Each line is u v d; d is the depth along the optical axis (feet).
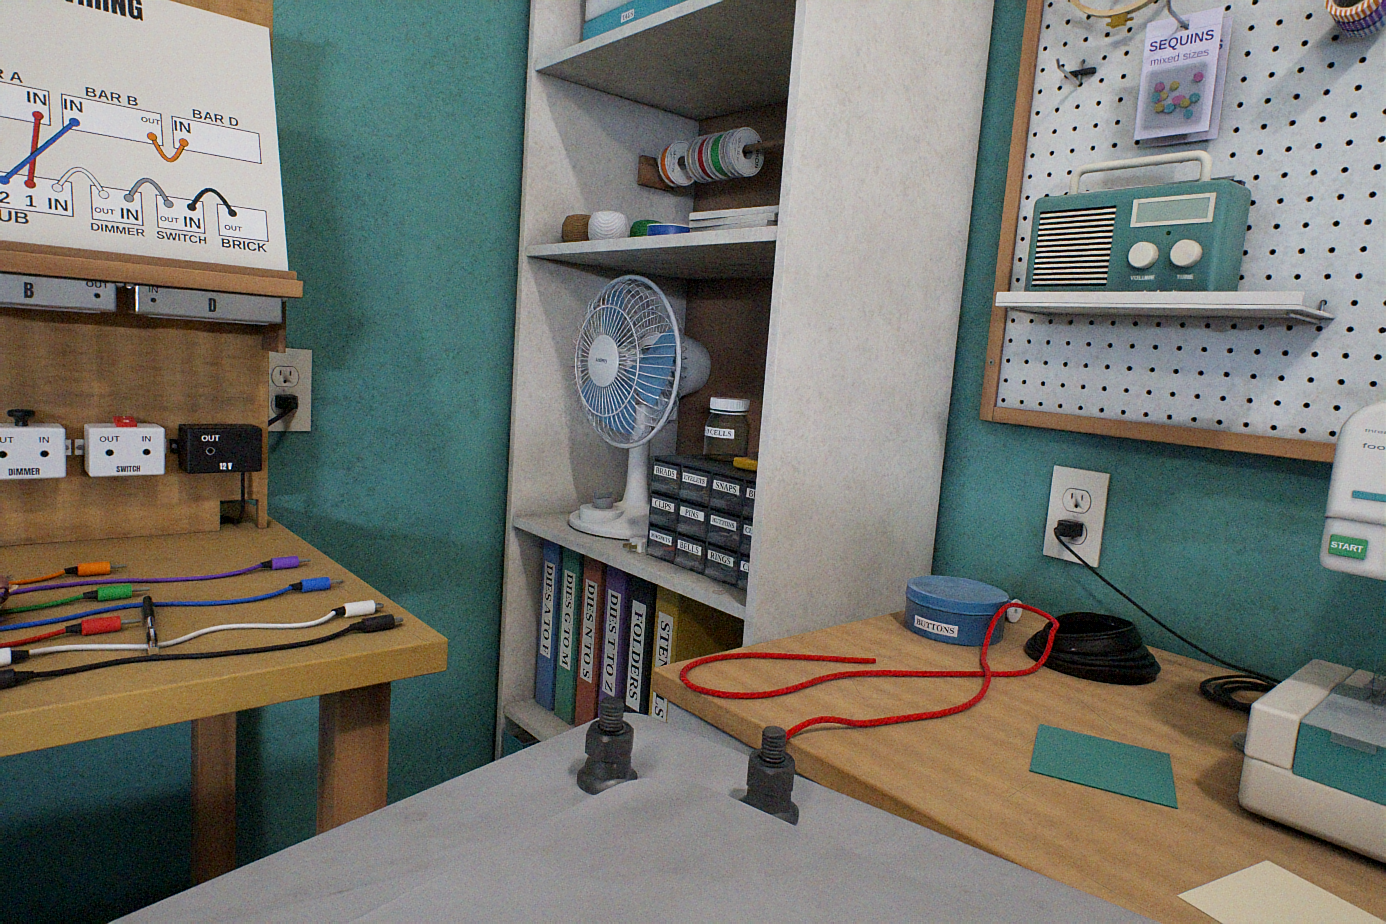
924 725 2.398
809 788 1.351
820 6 3.045
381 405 4.266
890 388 3.615
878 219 3.411
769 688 2.580
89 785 3.690
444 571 4.612
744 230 3.281
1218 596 3.147
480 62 4.341
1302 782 1.910
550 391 4.728
